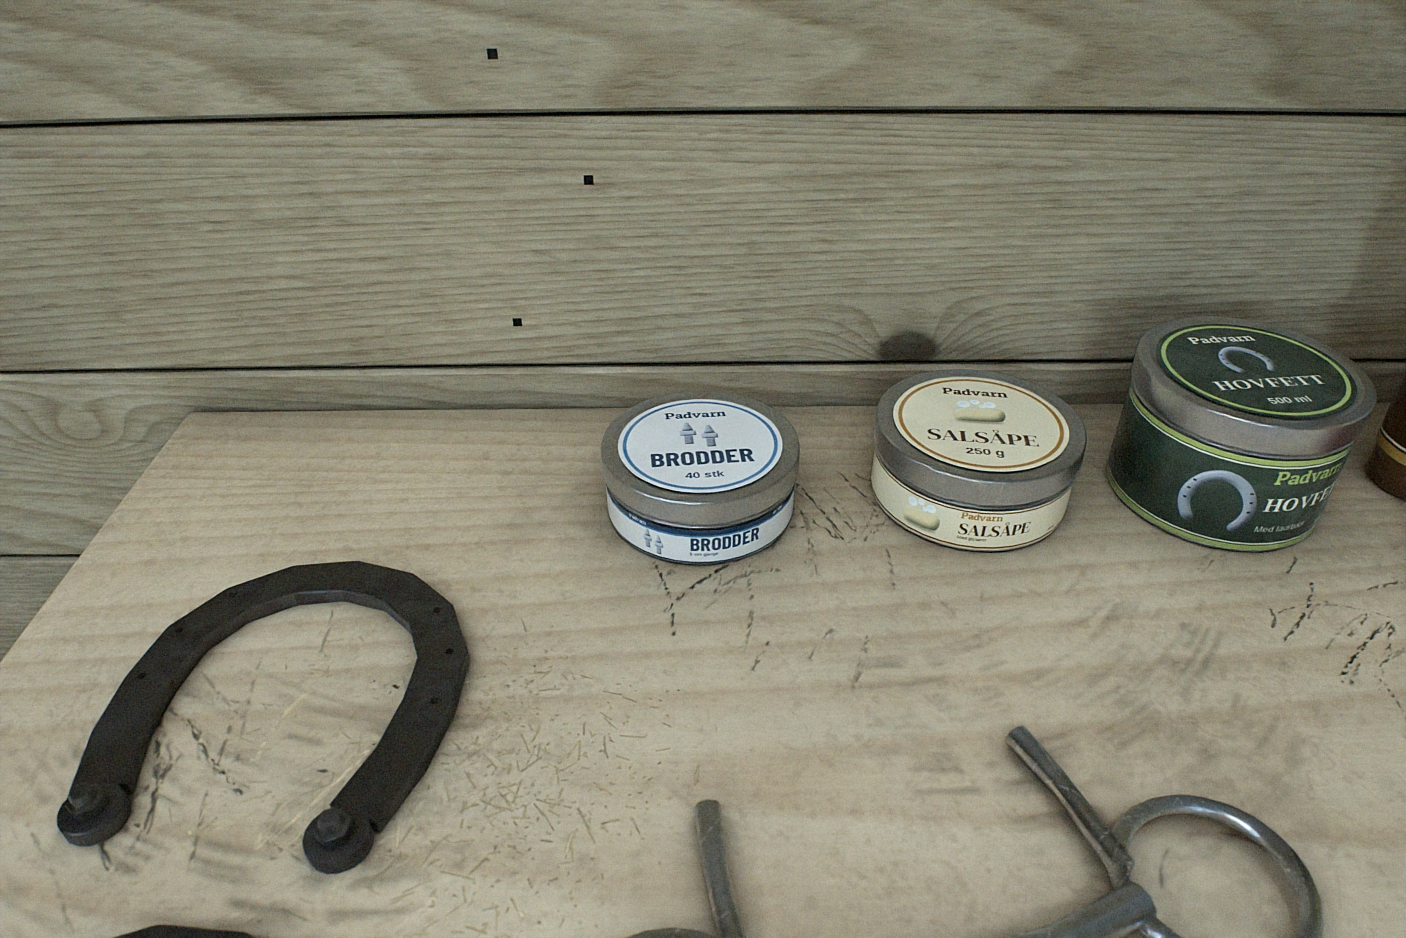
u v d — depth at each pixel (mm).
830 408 576
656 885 331
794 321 550
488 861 338
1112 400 582
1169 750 374
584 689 402
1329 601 440
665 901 326
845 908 323
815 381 573
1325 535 478
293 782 365
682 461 465
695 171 499
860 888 329
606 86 473
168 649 410
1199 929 315
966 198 508
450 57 464
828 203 509
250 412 577
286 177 499
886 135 488
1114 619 432
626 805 356
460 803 357
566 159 494
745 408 503
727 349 560
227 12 451
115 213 509
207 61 464
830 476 521
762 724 386
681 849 342
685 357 563
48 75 467
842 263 529
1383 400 583
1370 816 348
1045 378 573
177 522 492
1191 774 365
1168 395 450
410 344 557
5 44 458
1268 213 512
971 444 466
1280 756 370
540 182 501
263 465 533
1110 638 423
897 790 361
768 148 492
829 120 484
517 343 557
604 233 518
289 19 453
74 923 318
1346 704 391
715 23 456
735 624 432
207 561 468
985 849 340
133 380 570
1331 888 326
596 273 532
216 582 456
